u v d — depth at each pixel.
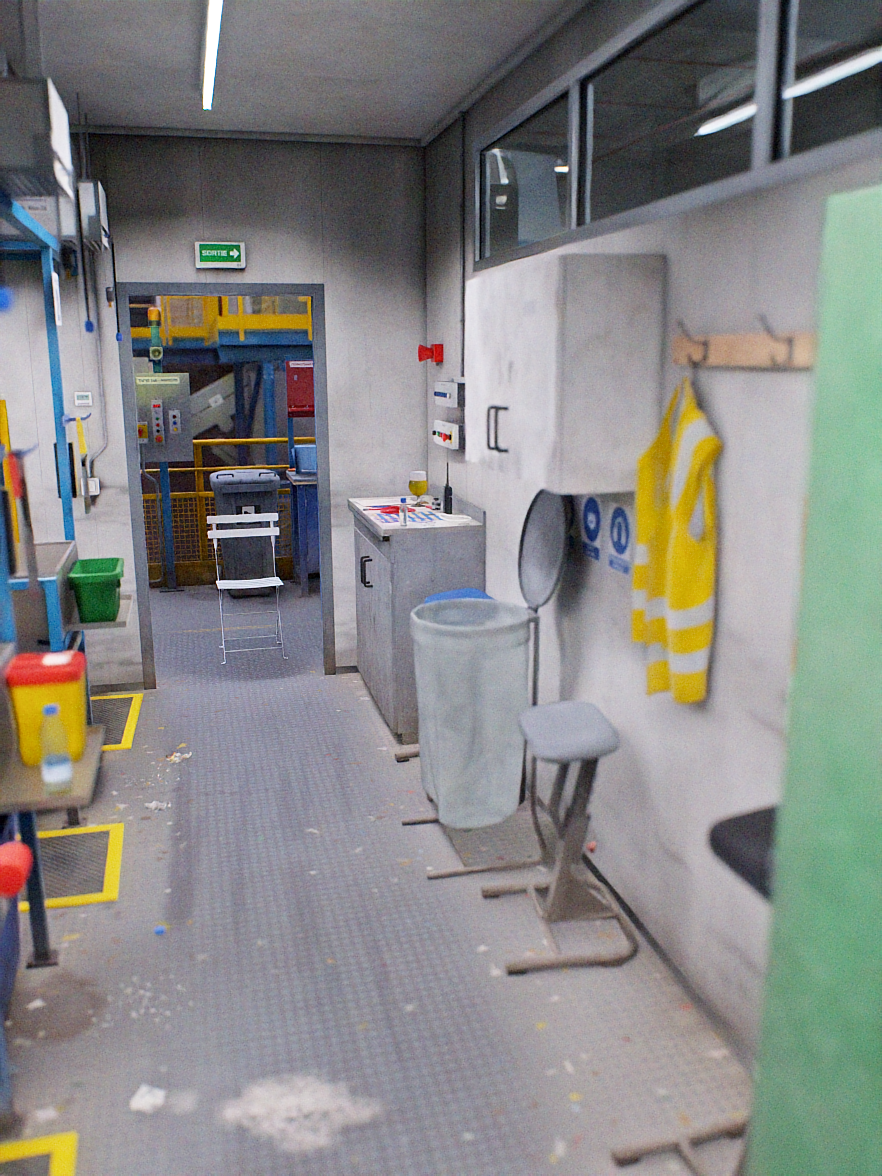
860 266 1.185
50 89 2.659
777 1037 1.468
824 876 1.332
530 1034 2.588
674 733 2.736
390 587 4.352
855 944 1.273
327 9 3.113
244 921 3.118
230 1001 2.726
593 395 2.647
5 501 2.630
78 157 4.670
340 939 3.020
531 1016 2.659
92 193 4.131
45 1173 2.125
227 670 5.635
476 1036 2.581
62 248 2.664
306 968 2.875
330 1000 2.730
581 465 2.683
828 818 1.316
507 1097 2.364
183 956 2.934
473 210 4.275
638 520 2.545
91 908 3.191
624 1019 2.644
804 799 1.368
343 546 5.404
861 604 1.224
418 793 4.035
